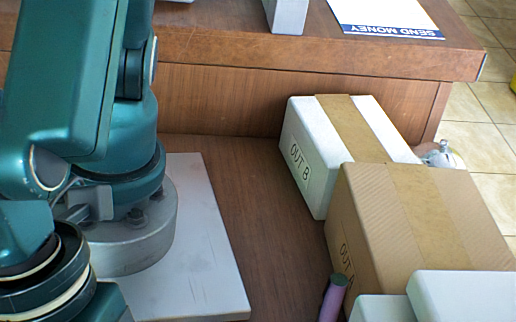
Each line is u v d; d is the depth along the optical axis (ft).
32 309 1.354
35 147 1.227
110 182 2.305
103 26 1.300
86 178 2.302
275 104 3.240
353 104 3.143
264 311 2.496
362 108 3.130
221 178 3.037
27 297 1.321
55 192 1.279
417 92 3.301
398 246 2.354
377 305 2.018
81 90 1.230
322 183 2.809
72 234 1.469
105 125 1.290
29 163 1.218
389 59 3.182
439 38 3.240
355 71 3.195
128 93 2.198
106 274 2.425
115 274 2.435
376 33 3.175
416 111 3.361
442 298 1.934
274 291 2.576
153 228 2.439
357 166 2.671
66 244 1.443
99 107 1.276
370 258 2.308
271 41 3.058
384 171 2.671
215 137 3.263
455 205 2.573
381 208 2.497
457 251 2.377
